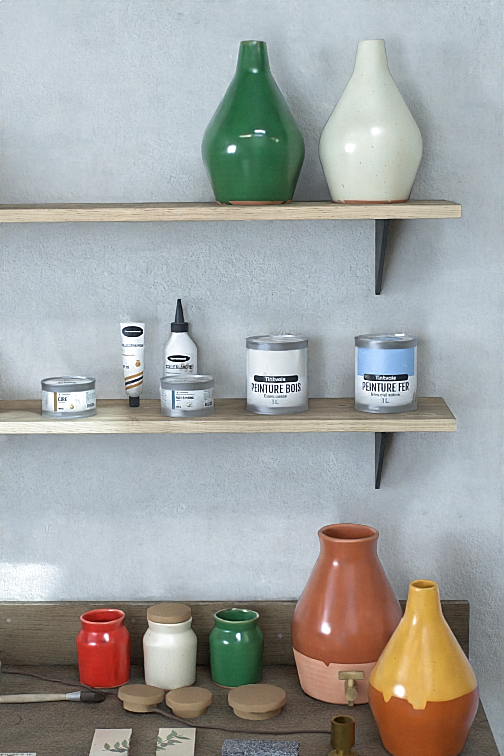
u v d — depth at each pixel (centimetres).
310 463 264.0
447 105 253.2
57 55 253.6
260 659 255.4
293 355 244.6
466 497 264.2
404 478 264.0
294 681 257.7
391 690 220.9
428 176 255.3
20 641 266.6
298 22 251.6
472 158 254.6
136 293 259.9
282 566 267.2
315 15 251.4
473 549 265.7
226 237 257.9
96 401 260.5
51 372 262.5
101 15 252.3
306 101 253.7
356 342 248.0
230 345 260.9
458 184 255.3
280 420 240.5
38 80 254.4
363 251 257.6
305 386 247.8
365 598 243.9
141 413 247.9
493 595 267.0
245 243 257.9
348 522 265.5
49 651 266.7
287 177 238.8
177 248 258.4
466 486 263.9
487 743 229.8
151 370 262.0
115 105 254.7
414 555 266.2
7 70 254.2
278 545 266.6
